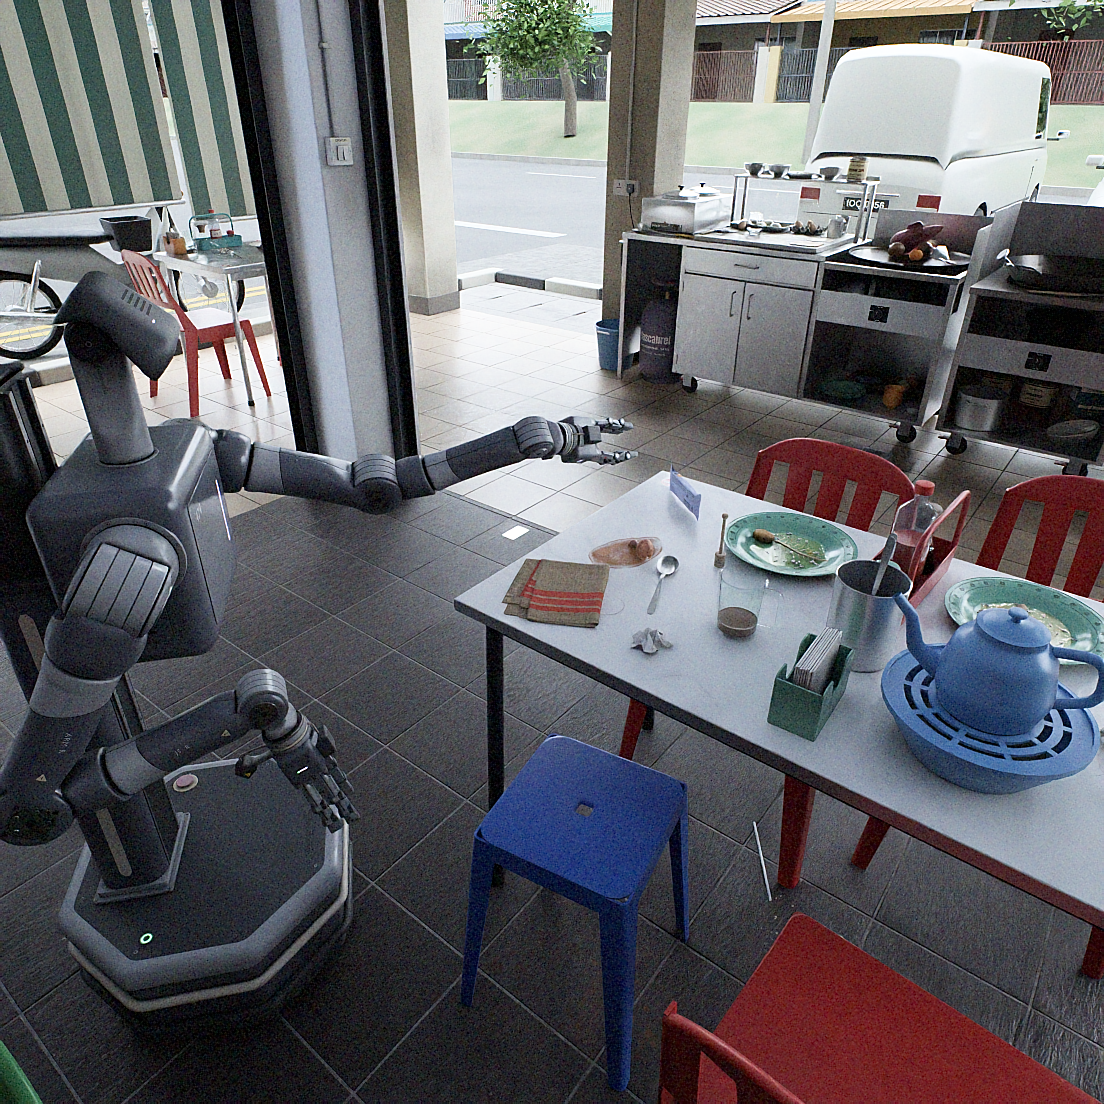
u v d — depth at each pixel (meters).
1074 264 3.701
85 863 1.462
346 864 1.563
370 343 3.075
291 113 2.660
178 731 1.058
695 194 4.371
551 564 1.444
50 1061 1.403
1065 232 3.727
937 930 1.637
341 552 2.985
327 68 2.563
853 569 1.218
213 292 5.748
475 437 4.012
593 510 3.306
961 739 0.958
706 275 4.529
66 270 5.010
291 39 2.527
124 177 4.518
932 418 4.303
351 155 2.712
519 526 3.172
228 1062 1.403
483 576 2.841
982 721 0.957
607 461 1.609
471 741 2.110
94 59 4.227
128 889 1.394
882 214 4.183
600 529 1.585
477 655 2.437
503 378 4.868
